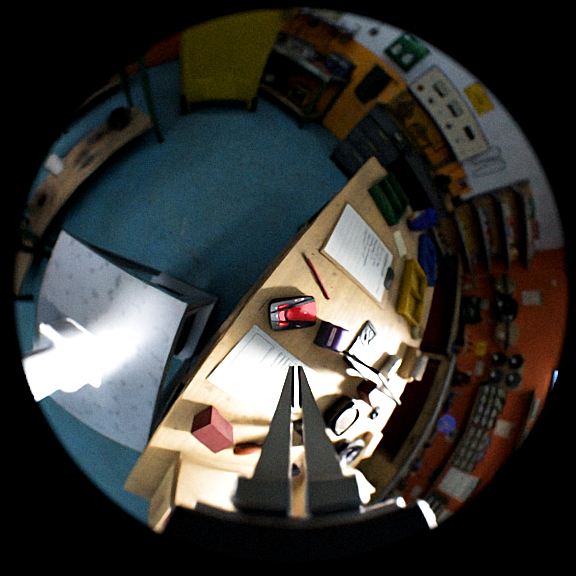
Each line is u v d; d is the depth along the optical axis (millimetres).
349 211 405
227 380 252
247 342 274
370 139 1094
